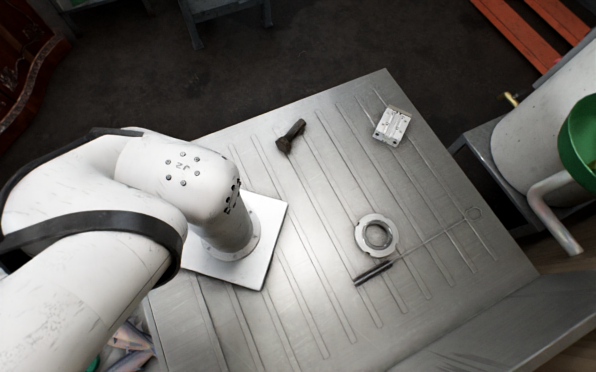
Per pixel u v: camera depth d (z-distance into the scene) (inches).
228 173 13.96
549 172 40.64
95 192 10.55
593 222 41.18
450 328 23.28
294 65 78.48
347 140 29.39
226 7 73.46
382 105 31.13
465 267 25.09
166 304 23.24
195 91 74.25
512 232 49.49
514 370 14.03
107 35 80.24
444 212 26.88
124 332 30.49
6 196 10.04
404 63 80.02
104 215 9.83
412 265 24.91
